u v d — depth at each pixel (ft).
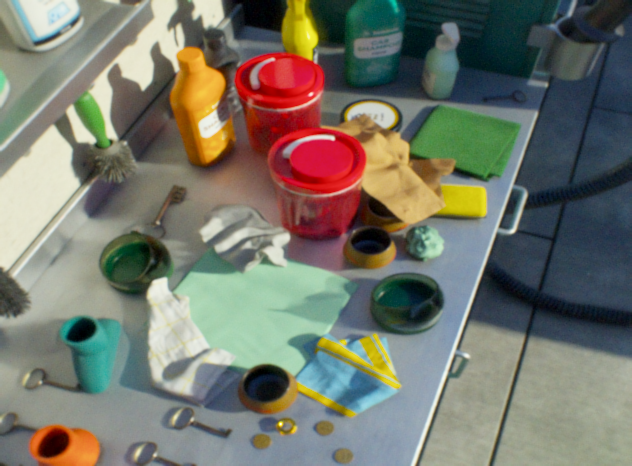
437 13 4.229
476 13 4.154
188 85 3.341
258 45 4.534
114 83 3.512
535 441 5.625
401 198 3.455
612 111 8.011
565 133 7.796
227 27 4.417
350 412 2.924
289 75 3.472
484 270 6.382
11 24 2.342
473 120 4.009
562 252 6.782
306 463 2.833
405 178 3.510
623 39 8.820
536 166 7.493
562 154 7.597
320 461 2.837
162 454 2.867
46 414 2.984
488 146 3.879
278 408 2.874
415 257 3.461
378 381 2.978
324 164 3.088
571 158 7.557
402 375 3.067
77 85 2.333
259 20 6.621
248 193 3.743
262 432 2.918
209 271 3.424
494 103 4.149
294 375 3.075
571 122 7.904
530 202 5.363
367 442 2.883
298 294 3.322
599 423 5.708
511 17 4.099
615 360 6.057
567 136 7.767
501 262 6.722
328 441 2.889
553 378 5.962
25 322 3.269
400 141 3.814
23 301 3.052
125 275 3.404
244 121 4.091
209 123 3.559
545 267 6.707
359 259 3.306
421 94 4.211
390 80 4.245
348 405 2.949
